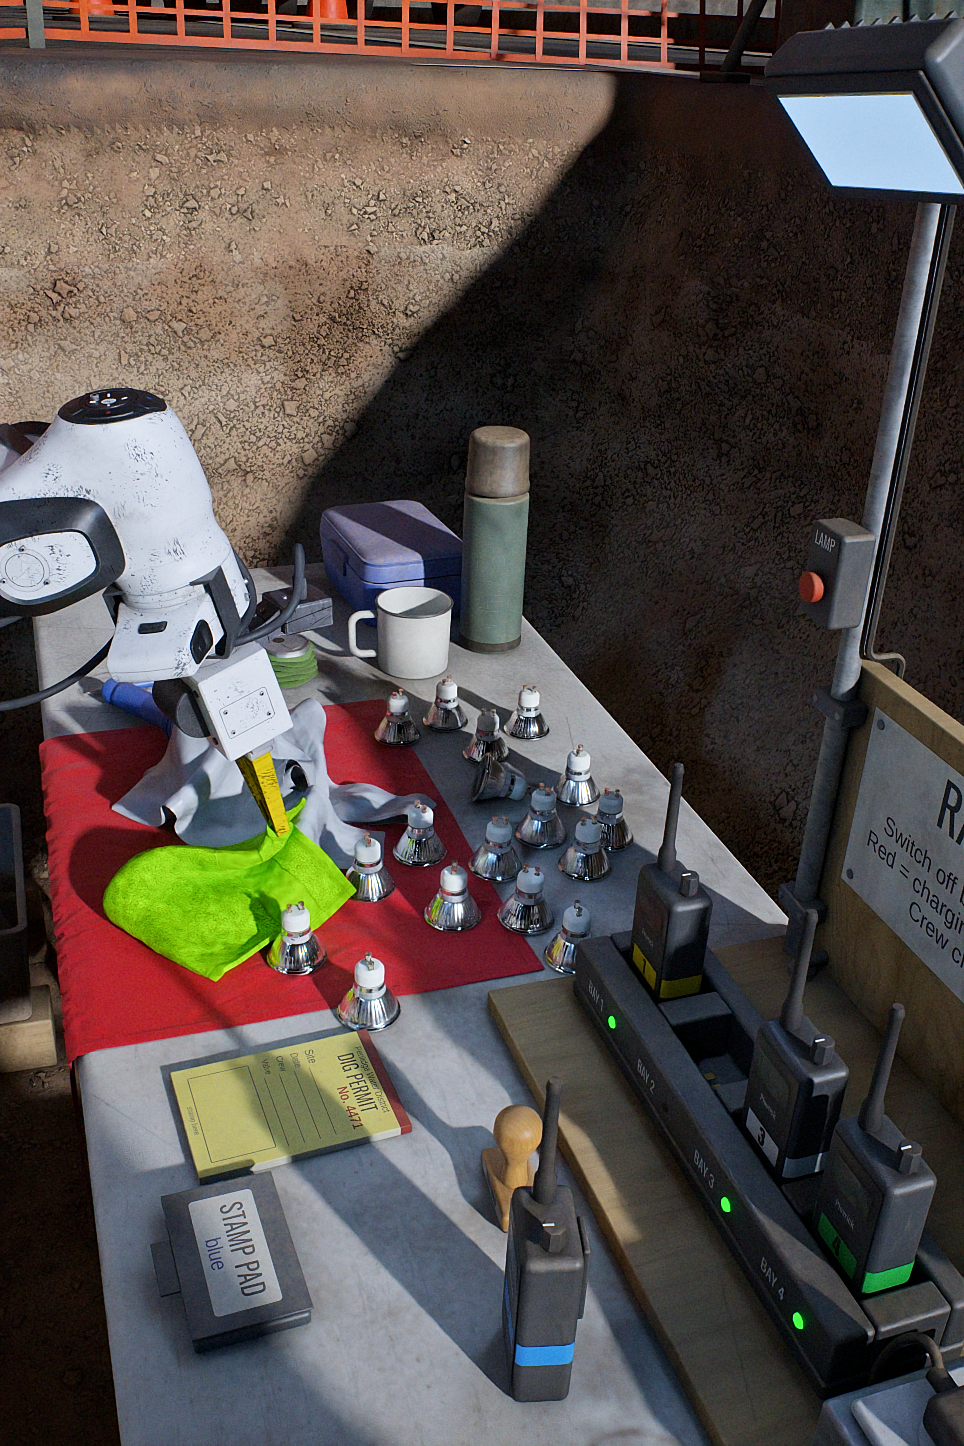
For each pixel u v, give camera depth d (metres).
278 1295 0.784
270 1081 0.955
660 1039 0.918
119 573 0.923
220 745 1.008
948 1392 0.649
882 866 0.979
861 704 0.975
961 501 1.758
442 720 1.438
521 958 1.100
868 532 0.907
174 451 0.904
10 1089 1.957
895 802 0.955
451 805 1.309
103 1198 0.864
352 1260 0.828
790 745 1.997
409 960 1.092
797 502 2.179
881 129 0.727
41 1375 1.548
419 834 1.207
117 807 1.271
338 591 1.772
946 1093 0.935
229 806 1.256
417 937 1.120
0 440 0.983
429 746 1.412
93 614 1.676
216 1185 0.856
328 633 1.653
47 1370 1.554
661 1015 0.941
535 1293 0.698
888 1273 0.735
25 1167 1.828
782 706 2.060
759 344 2.244
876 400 1.961
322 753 1.274
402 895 1.172
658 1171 0.880
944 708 1.772
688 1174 0.868
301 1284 0.791
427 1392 0.749
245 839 1.231
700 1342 0.765
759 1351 0.761
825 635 2.033
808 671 2.039
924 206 0.819
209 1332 0.759
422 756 1.392
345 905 1.155
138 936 1.084
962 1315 0.737
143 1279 0.808
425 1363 0.766
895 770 0.950
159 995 1.041
